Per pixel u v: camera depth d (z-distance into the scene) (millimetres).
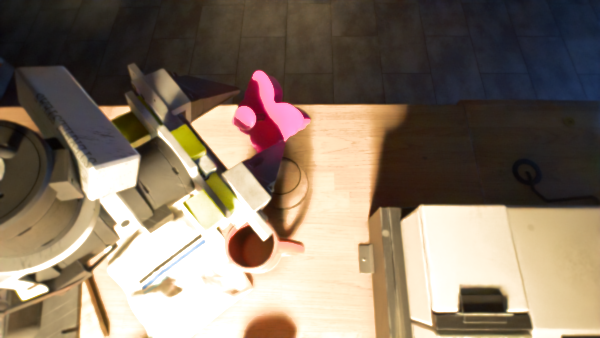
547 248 361
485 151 630
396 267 450
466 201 591
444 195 597
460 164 620
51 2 2139
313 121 666
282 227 582
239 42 1946
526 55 1854
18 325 467
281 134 314
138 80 260
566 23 1945
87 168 143
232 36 1967
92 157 145
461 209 380
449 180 608
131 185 170
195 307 531
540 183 601
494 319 329
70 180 144
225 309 531
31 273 186
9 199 129
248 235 564
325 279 545
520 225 372
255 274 551
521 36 1911
